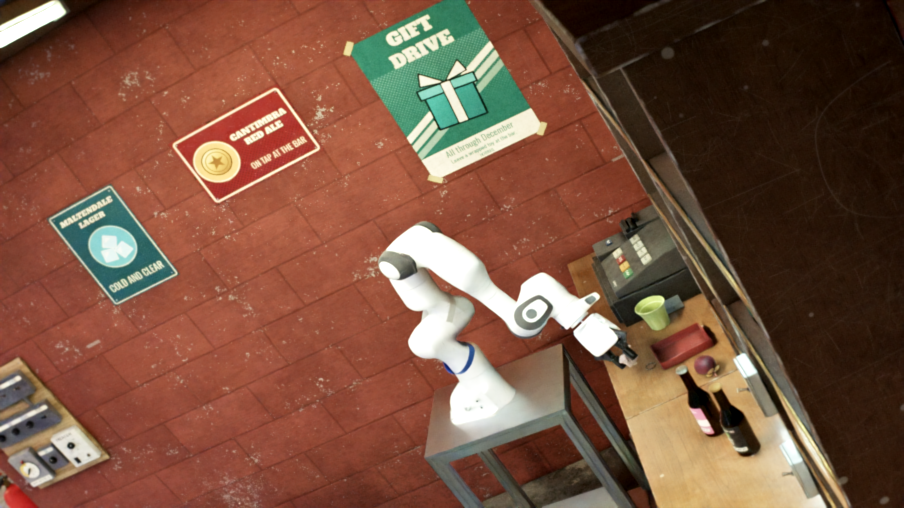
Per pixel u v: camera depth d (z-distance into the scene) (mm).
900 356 1165
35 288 3737
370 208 3656
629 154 2377
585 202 3680
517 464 4184
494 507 4187
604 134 3569
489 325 3887
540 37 3406
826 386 1177
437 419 3311
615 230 3734
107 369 3906
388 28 3370
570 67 3457
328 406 4018
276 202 3629
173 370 3919
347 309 3831
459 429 3193
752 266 1101
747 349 1889
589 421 4104
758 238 1086
